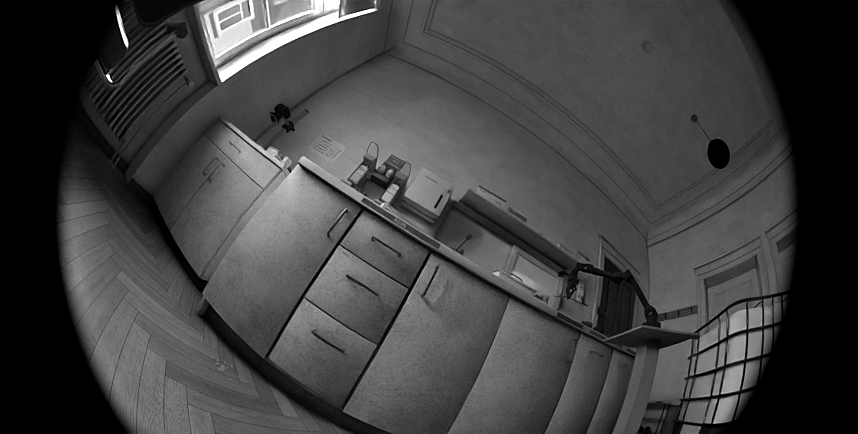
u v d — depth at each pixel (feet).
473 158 6.702
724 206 3.382
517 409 2.187
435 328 2.509
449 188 5.324
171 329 0.973
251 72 3.517
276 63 4.058
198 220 2.438
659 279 6.489
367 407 1.868
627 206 8.393
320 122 5.812
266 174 3.170
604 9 3.405
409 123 6.646
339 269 2.515
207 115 2.983
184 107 2.386
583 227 6.928
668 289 5.676
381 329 2.347
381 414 1.864
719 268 3.053
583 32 4.510
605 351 2.887
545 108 7.657
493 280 2.911
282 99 5.111
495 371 2.410
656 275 6.788
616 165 7.473
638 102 4.993
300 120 5.666
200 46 1.894
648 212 7.793
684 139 4.336
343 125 5.968
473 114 7.745
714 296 3.162
